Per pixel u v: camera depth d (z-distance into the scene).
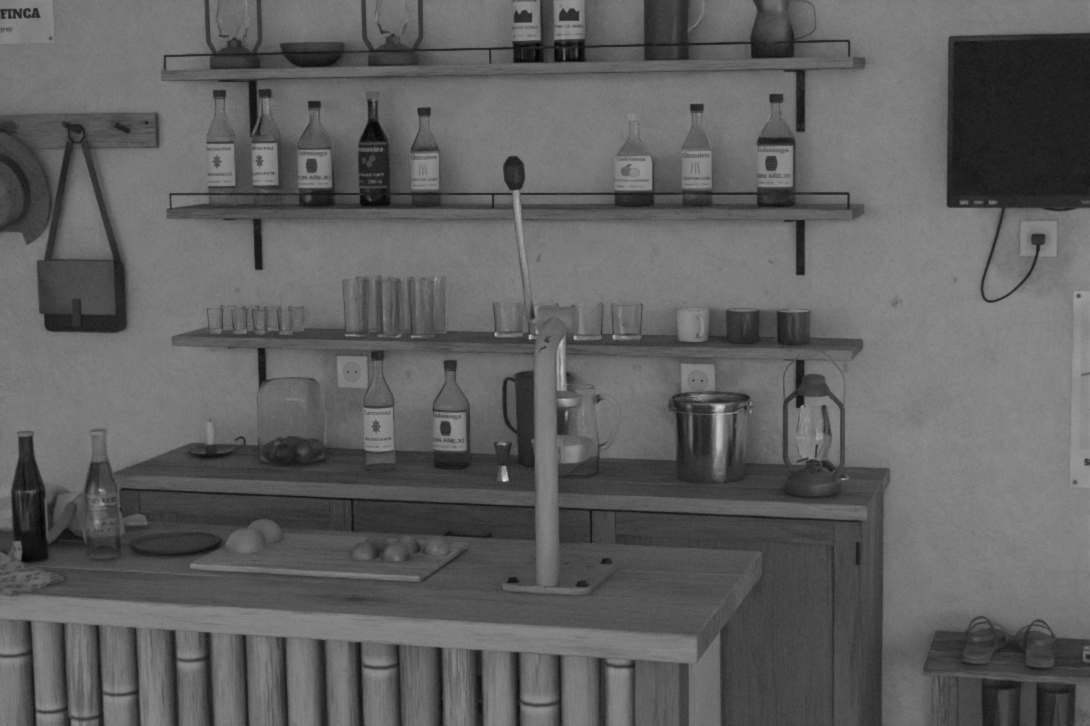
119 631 3.319
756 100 4.763
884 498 4.804
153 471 4.892
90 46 5.227
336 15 5.028
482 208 4.772
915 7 4.633
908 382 4.751
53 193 5.313
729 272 4.836
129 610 3.231
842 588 4.412
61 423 5.397
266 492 4.758
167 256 5.245
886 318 4.746
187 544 3.599
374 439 4.818
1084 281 4.609
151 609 3.219
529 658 3.121
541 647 3.042
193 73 4.918
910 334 4.735
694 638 2.973
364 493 4.689
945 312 4.706
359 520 4.712
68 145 5.240
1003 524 4.733
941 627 4.807
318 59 4.888
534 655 3.115
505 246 4.984
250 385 5.228
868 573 4.538
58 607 3.266
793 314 4.655
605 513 4.541
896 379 4.758
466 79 4.956
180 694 3.308
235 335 5.025
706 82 4.791
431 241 5.037
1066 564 4.705
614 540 4.544
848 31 4.682
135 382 5.319
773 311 4.819
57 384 5.385
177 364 5.278
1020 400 4.684
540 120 4.917
